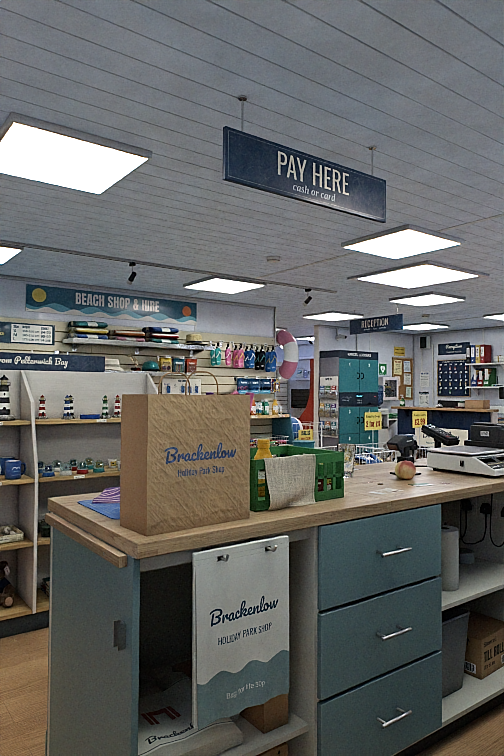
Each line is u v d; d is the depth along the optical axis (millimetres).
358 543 1738
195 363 6311
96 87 2008
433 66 1865
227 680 1398
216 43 1749
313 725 1641
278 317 8289
